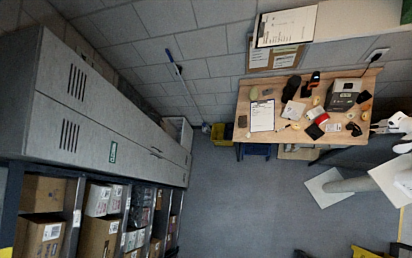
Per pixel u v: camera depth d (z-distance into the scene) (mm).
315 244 1918
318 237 1913
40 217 799
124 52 1199
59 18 973
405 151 821
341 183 1552
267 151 1917
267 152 1915
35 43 598
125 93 1535
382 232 1744
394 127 855
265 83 1307
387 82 1165
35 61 595
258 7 813
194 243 2358
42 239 746
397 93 1255
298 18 776
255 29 839
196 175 2402
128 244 1368
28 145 594
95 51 1211
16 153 598
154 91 1637
